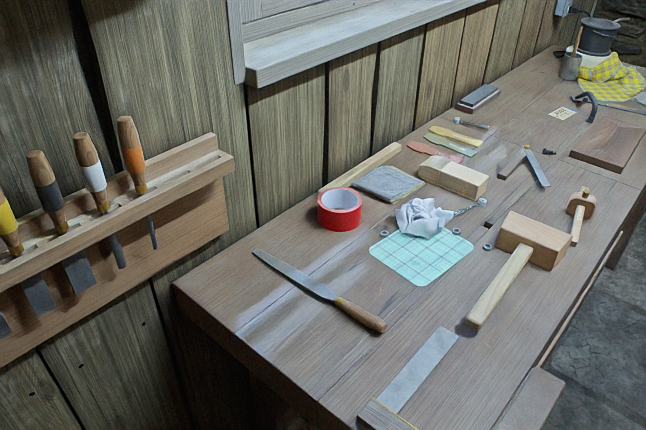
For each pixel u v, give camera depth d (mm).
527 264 1071
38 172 661
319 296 980
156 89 813
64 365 902
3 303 736
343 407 798
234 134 990
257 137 1046
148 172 843
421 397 813
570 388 1796
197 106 891
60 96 698
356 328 929
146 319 1017
